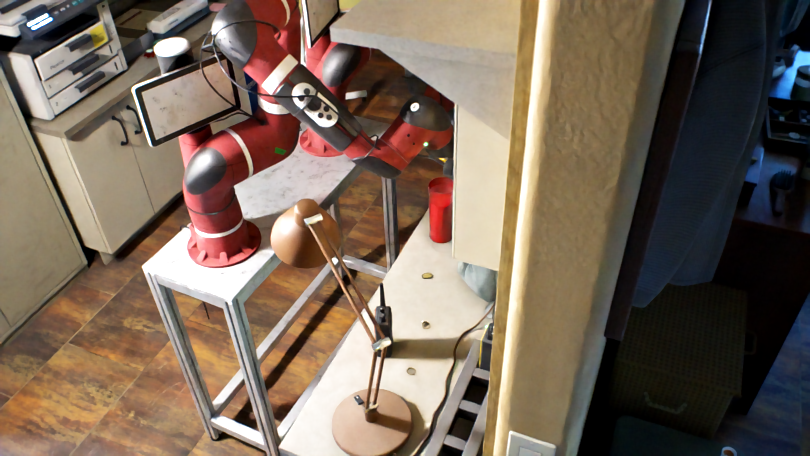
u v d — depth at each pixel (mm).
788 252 1984
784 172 2067
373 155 1442
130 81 2935
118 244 3106
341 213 3417
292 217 1274
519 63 659
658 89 610
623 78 606
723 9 1076
